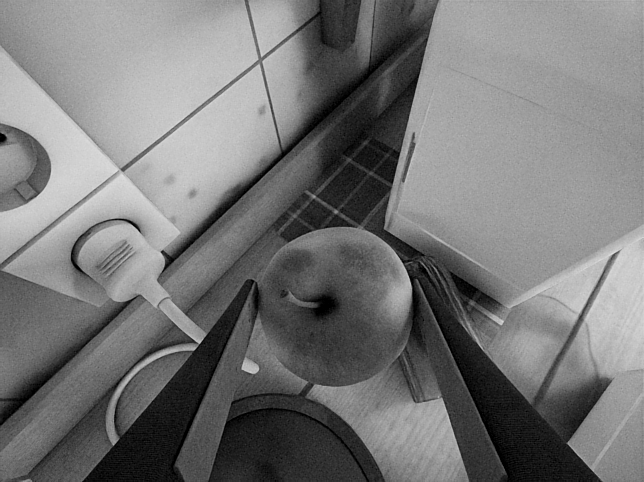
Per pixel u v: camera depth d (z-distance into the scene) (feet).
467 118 0.558
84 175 0.501
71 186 0.495
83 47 0.507
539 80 0.439
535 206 0.600
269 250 1.119
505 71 0.459
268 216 1.092
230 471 0.807
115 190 0.556
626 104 0.396
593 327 0.935
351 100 1.123
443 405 0.879
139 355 0.966
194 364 0.284
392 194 0.875
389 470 0.826
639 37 0.361
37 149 0.471
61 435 0.892
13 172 0.469
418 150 0.690
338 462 0.798
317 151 1.099
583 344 0.918
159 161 0.735
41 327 0.743
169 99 0.668
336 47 0.905
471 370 0.262
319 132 1.072
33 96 0.397
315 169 1.163
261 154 1.011
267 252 1.116
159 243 0.713
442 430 0.855
